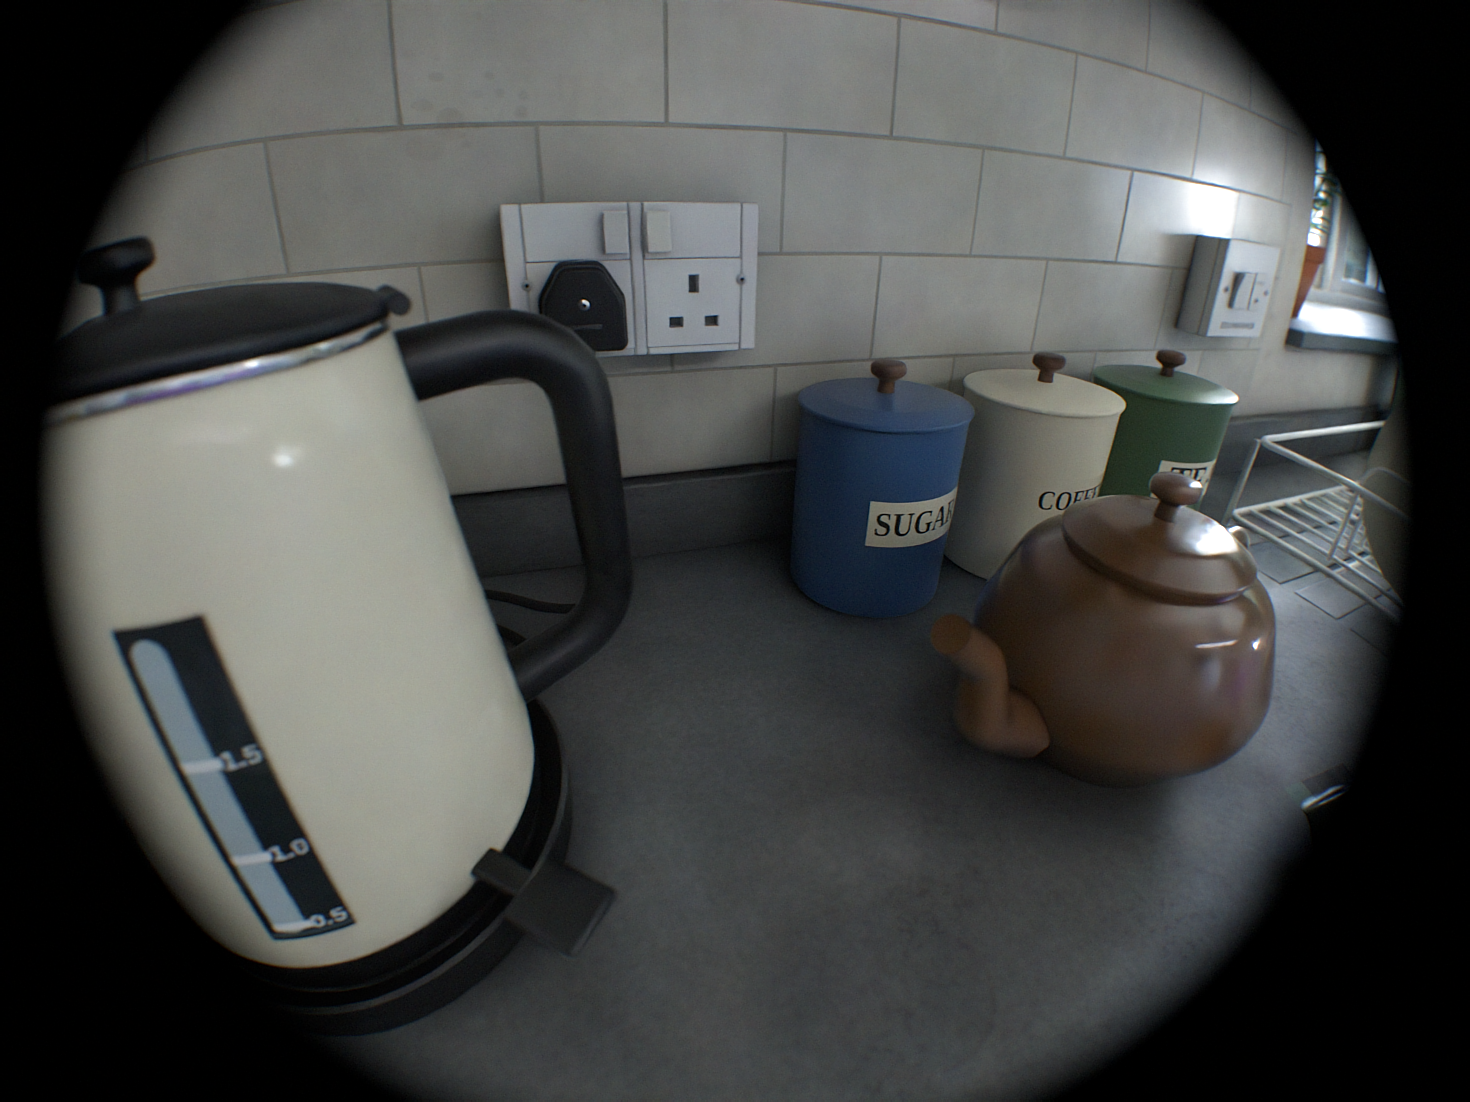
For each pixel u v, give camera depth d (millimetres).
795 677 335
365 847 158
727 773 277
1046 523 291
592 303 320
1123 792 260
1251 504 537
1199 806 249
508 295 357
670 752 287
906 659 348
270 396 125
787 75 344
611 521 245
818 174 375
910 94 367
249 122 277
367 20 274
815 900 221
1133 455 421
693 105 338
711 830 250
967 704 228
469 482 399
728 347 373
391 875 165
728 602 398
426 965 178
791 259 394
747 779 274
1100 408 360
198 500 116
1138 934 199
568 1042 174
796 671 339
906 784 270
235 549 123
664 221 326
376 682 155
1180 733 216
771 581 420
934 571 384
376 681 155
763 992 191
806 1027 180
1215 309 473
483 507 397
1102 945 197
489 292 353
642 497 426
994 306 451
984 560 418
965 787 268
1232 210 475
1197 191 457
